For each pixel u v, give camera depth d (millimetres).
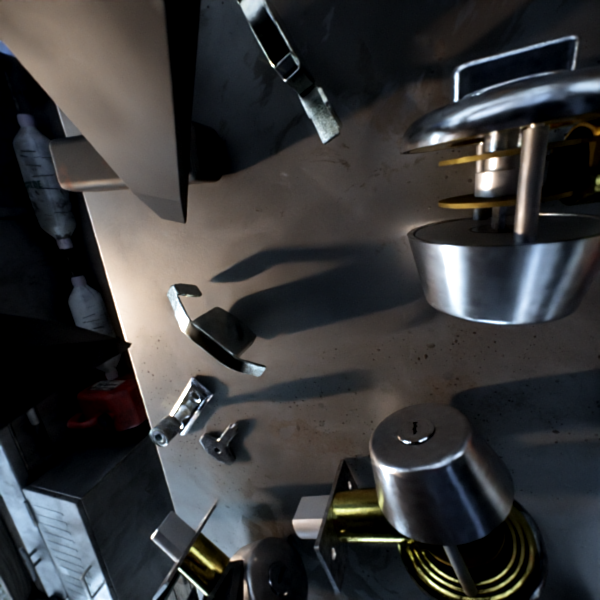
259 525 243
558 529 165
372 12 126
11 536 2506
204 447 231
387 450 139
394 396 173
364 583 224
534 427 153
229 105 155
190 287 186
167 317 209
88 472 1218
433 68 124
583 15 108
